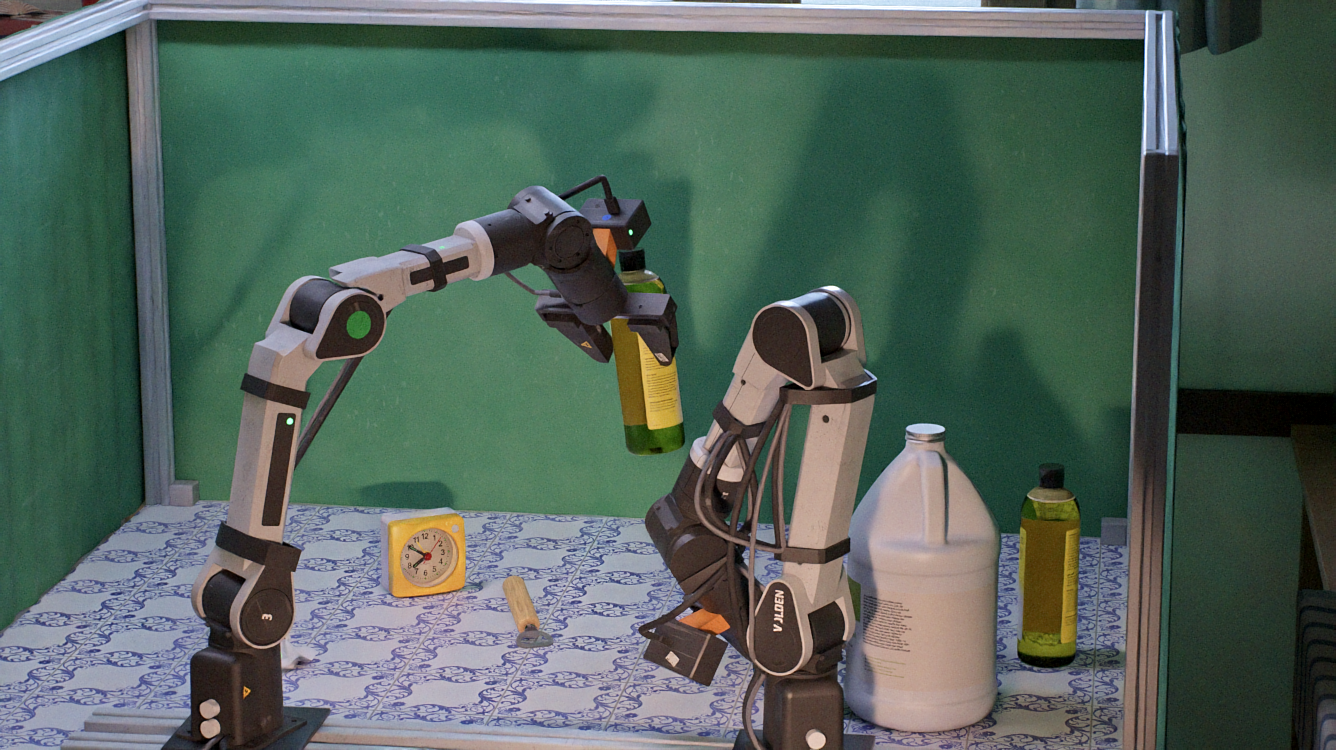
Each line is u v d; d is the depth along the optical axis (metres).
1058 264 3.718
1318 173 4.178
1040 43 3.660
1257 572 4.319
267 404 2.935
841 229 3.746
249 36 3.795
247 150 3.830
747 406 2.870
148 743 3.003
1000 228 3.718
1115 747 3.097
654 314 3.166
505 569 3.662
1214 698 4.370
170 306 3.889
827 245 3.753
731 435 2.870
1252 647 4.345
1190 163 4.197
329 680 3.288
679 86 3.733
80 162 3.648
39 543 3.560
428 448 3.884
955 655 3.107
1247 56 4.154
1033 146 3.690
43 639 3.419
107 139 3.748
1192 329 4.250
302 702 3.222
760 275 3.770
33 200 3.496
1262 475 4.286
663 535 2.943
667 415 3.270
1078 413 3.757
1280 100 4.162
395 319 3.851
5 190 3.412
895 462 3.125
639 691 3.254
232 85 3.813
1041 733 3.135
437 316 3.844
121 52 3.784
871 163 3.722
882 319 3.765
